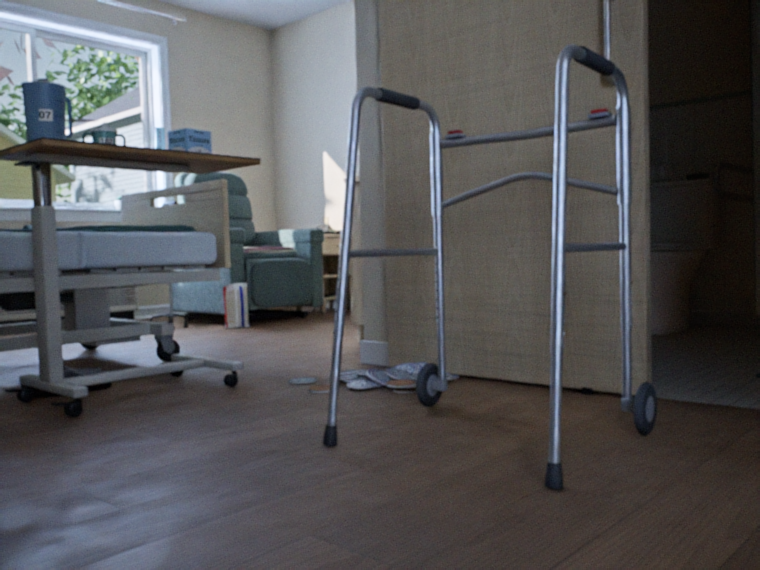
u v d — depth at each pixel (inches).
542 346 89.81
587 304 85.39
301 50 237.21
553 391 52.90
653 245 132.86
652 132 159.74
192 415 80.23
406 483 54.63
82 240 108.21
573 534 44.05
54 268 84.88
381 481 55.27
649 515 46.79
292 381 98.02
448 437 67.70
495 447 63.84
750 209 146.98
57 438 71.55
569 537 43.61
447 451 63.00
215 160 94.64
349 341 143.36
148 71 218.27
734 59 147.80
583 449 62.43
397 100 72.17
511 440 66.02
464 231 96.98
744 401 78.90
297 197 242.51
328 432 65.63
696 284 155.05
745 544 41.89
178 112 221.38
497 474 56.18
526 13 88.83
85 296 124.08
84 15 199.20
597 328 84.69
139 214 145.41
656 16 158.09
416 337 103.75
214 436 70.57
